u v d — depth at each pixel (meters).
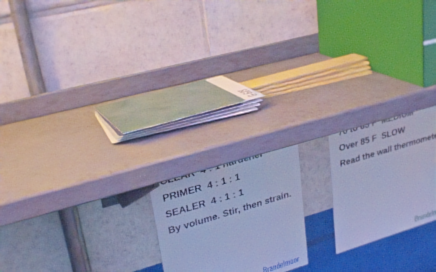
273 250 0.952
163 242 0.877
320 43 0.831
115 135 0.621
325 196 0.960
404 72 0.688
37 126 0.703
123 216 0.845
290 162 0.916
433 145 1.008
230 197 0.896
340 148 0.942
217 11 0.809
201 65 0.789
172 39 0.798
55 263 0.829
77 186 0.550
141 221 0.857
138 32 0.779
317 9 0.816
